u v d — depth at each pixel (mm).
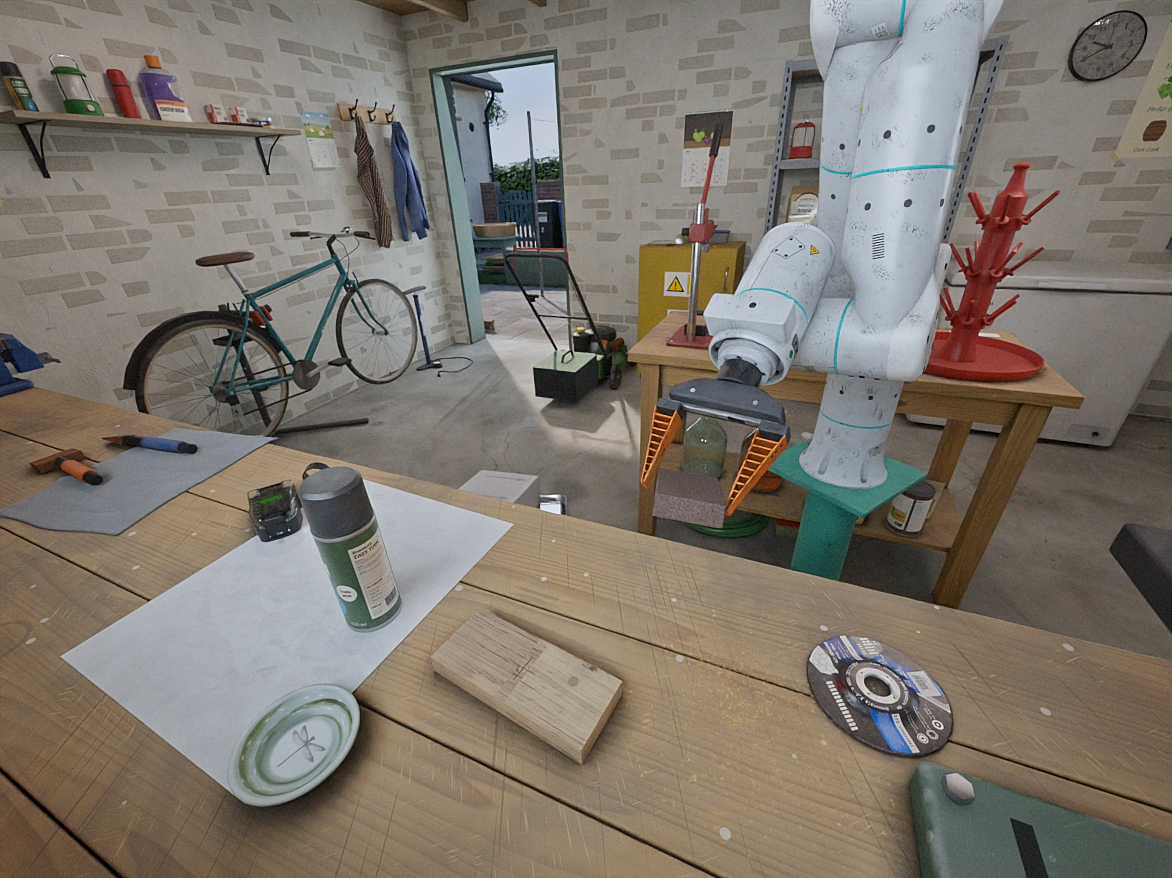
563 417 3040
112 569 613
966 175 2292
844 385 853
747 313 538
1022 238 2649
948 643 473
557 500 2240
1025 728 399
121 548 649
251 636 511
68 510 731
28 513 727
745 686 442
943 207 532
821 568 1041
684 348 1631
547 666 445
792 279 566
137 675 474
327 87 3022
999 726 401
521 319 5263
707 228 1505
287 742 402
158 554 635
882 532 1672
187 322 2173
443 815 359
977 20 479
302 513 704
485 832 349
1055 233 2586
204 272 2569
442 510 698
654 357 1595
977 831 310
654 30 2883
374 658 482
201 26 2379
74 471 794
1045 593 1660
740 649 476
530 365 3925
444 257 4197
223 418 2778
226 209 2616
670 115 3049
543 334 4712
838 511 966
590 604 534
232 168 2610
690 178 3159
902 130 508
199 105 2426
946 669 449
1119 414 2340
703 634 494
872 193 543
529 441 2775
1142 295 2118
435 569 591
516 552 613
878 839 337
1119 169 2387
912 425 2778
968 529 1475
